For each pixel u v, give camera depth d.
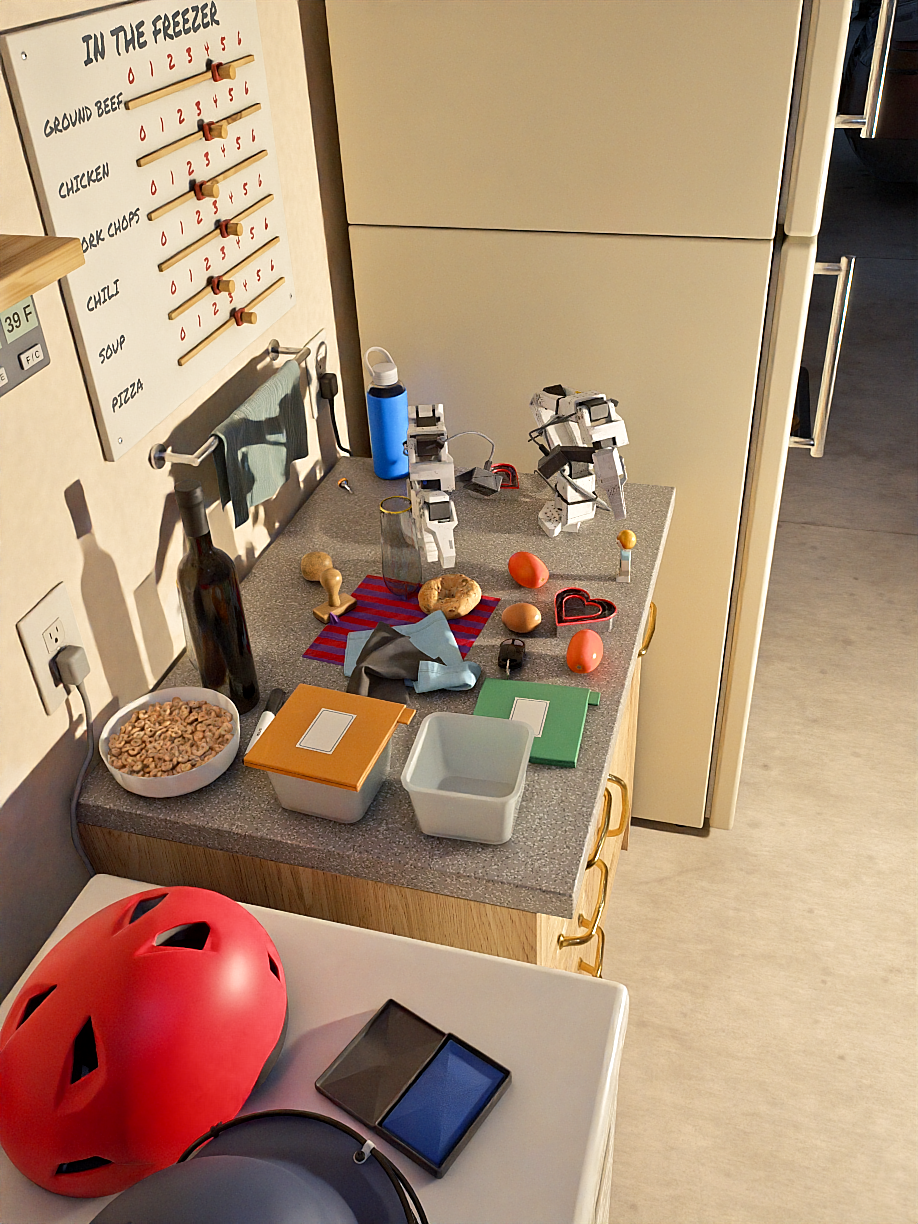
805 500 3.595
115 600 1.363
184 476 1.489
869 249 5.701
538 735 1.341
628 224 1.685
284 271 1.679
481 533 1.765
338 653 1.515
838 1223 1.727
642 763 2.316
